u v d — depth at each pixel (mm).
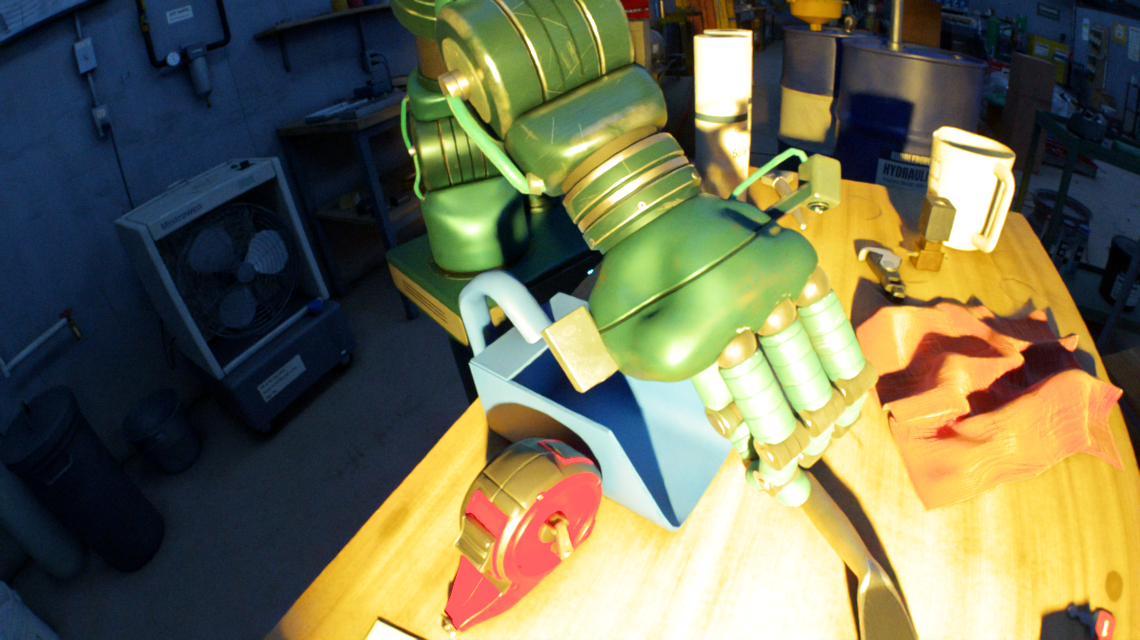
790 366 190
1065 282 1462
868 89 1473
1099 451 258
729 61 487
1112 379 734
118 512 1036
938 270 501
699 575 272
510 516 236
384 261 2617
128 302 1441
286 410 1689
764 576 264
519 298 342
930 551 250
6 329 996
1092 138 1097
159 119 1404
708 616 249
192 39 1419
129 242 1206
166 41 1329
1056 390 276
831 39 1864
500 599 253
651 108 200
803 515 293
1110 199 2531
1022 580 210
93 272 1296
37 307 1107
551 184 211
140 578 1069
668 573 276
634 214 194
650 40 2774
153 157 1423
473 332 391
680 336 175
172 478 1418
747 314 178
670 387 364
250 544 1207
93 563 1082
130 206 1384
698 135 559
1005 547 233
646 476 335
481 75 191
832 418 192
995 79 4274
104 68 1148
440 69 545
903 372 377
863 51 1430
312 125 1726
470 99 221
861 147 1598
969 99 1300
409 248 821
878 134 1504
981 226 506
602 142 193
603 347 206
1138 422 631
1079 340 367
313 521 1278
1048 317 406
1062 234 1436
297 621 259
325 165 2144
